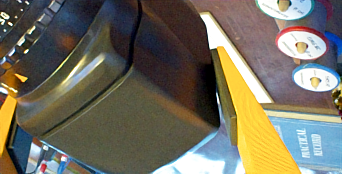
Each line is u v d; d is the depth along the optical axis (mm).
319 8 415
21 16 95
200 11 519
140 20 115
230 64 131
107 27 105
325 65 449
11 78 103
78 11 101
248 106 115
